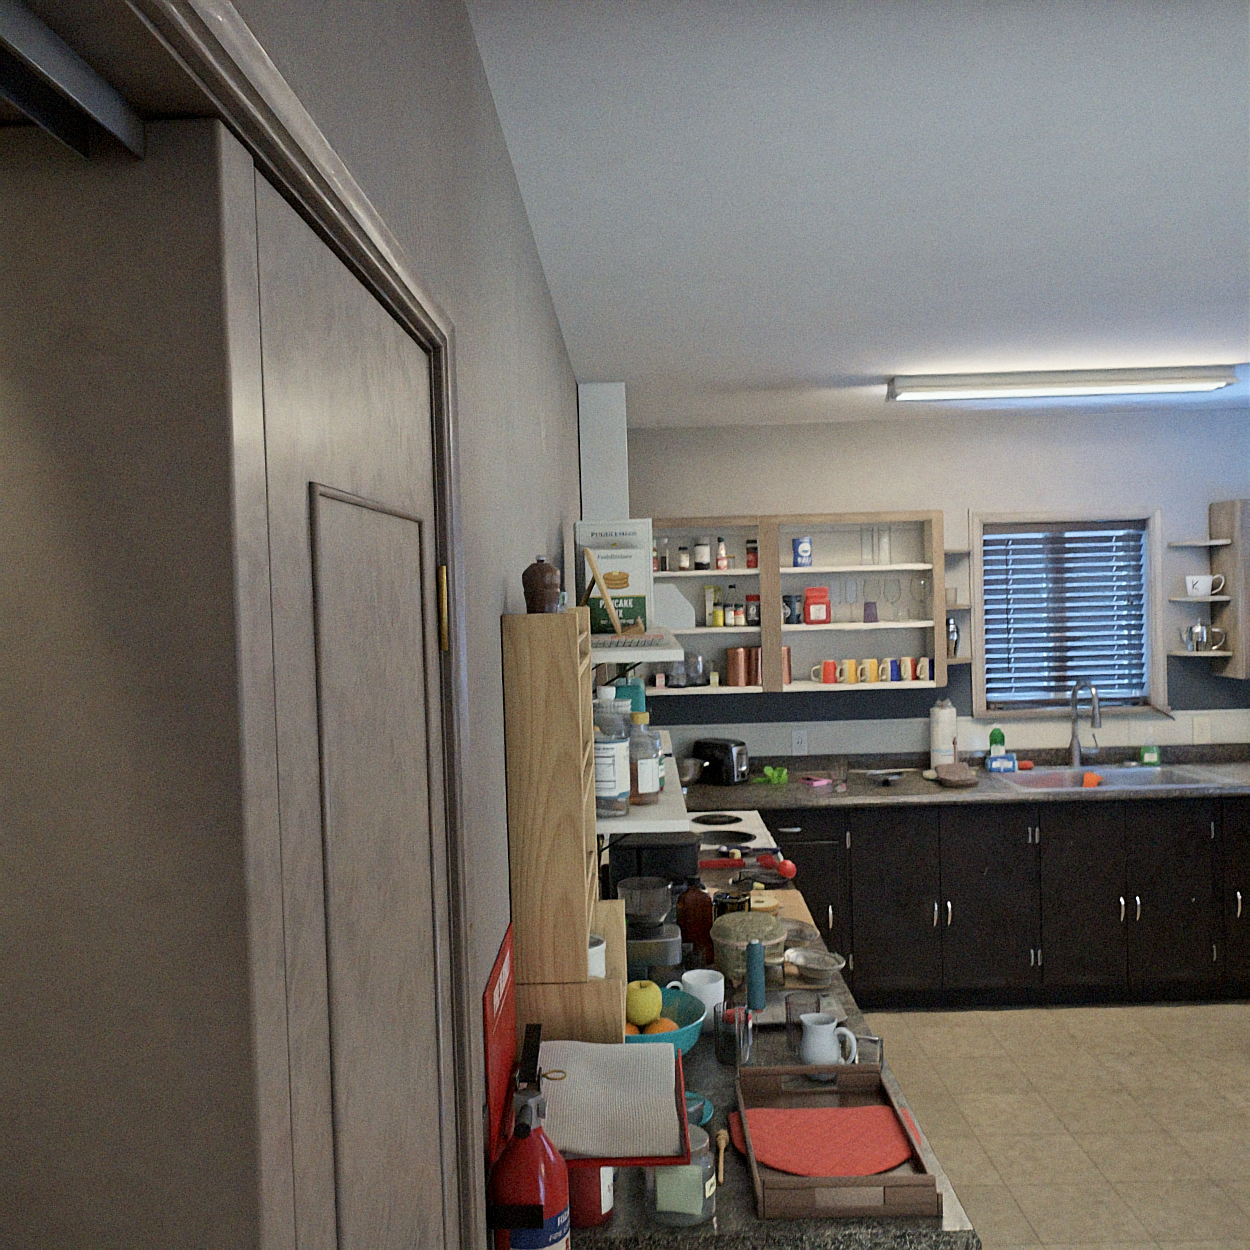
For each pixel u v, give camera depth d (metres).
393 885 0.868
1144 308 3.183
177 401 0.543
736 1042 2.090
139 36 0.465
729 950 2.595
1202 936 4.753
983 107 1.773
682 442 5.330
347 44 0.792
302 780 0.642
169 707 0.547
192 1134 0.553
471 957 1.136
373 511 0.838
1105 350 3.779
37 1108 0.553
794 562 5.132
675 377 4.039
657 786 2.186
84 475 0.544
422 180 1.072
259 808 0.566
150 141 0.539
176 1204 0.554
